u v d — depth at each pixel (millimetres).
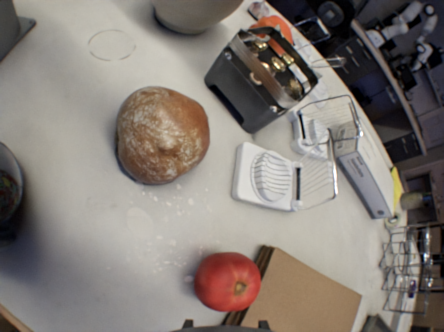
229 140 250
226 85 235
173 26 252
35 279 112
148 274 163
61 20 183
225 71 222
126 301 145
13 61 142
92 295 133
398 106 1972
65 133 162
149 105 148
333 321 216
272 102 226
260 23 303
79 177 160
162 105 150
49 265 123
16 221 119
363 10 1528
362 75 1490
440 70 1310
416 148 1516
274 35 247
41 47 163
